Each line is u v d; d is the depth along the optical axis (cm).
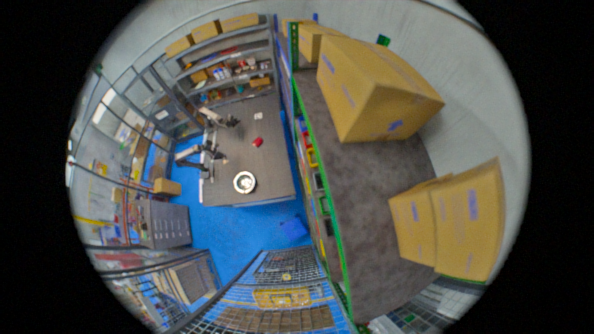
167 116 155.1
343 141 38.6
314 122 43.2
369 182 35.4
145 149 139.7
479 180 6.5
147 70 62.6
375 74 19.3
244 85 215.4
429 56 21.1
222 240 168.7
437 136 33.6
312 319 27.1
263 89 207.4
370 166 37.3
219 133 142.6
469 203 8.0
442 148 32.0
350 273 25.3
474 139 16.0
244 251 164.1
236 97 201.6
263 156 130.9
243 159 129.6
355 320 15.9
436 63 20.1
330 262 57.6
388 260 25.7
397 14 18.1
